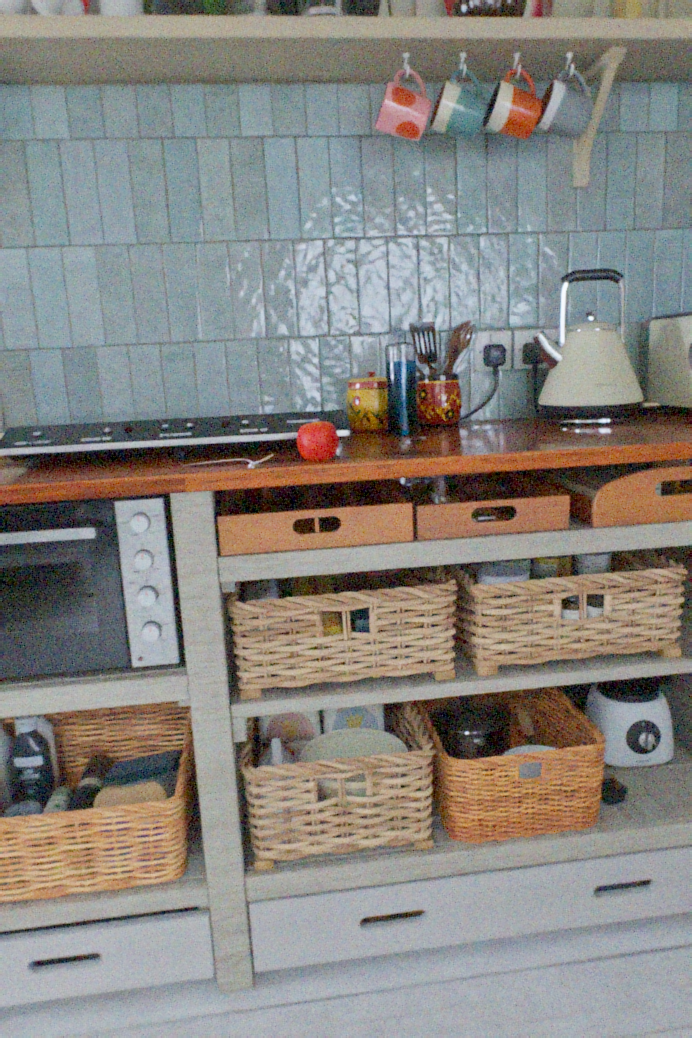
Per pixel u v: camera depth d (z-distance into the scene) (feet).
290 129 5.180
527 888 4.416
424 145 5.319
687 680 5.367
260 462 3.918
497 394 5.731
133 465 4.045
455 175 5.376
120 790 4.514
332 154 5.243
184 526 3.731
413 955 4.497
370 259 5.416
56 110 4.973
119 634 3.839
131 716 5.271
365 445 4.468
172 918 4.179
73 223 5.123
